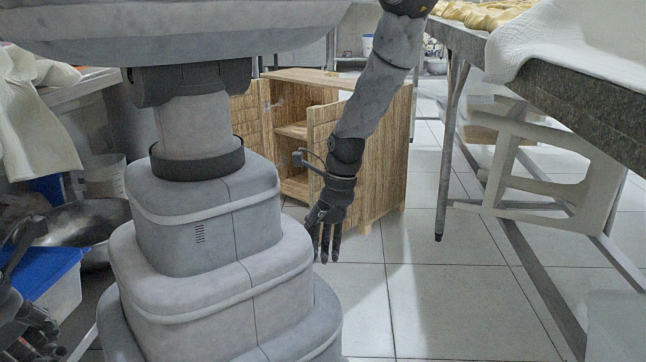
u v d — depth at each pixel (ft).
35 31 1.165
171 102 1.721
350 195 2.706
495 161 4.518
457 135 7.620
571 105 1.479
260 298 1.908
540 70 1.747
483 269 5.055
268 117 6.303
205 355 1.829
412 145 9.250
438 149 9.003
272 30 1.500
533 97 1.813
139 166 1.978
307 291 2.125
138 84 1.627
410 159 8.460
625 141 1.161
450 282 4.829
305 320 2.135
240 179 1.839
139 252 1.981
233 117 5.897
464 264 5.151
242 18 1.370
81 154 6.623
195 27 1.314
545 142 4.230
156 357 1.820
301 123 6.850
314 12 1.536
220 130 1.845
